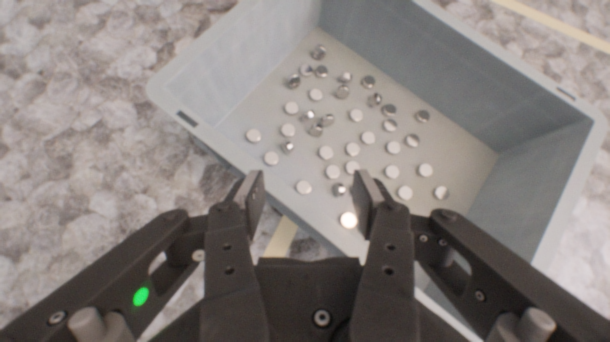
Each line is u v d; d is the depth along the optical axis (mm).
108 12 377
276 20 302
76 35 362
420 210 336
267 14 280
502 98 299
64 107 333
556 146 279
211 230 81
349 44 387
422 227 90
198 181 323
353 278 63
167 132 336
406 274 57
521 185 286
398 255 63
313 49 388
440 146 364
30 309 55
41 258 285
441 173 353
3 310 269
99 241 295
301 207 206
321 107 363
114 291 63
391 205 92
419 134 366
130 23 375
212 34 242
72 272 284
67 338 53
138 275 70
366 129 360
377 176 343
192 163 328
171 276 87
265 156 328
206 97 285
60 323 52
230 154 213
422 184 346
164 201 313
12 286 275
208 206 316
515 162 324
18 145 315
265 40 309
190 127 216
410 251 64
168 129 338
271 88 364
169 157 328
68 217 298
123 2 383
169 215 87
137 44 367
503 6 453
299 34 372
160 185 318
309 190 321
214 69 266
